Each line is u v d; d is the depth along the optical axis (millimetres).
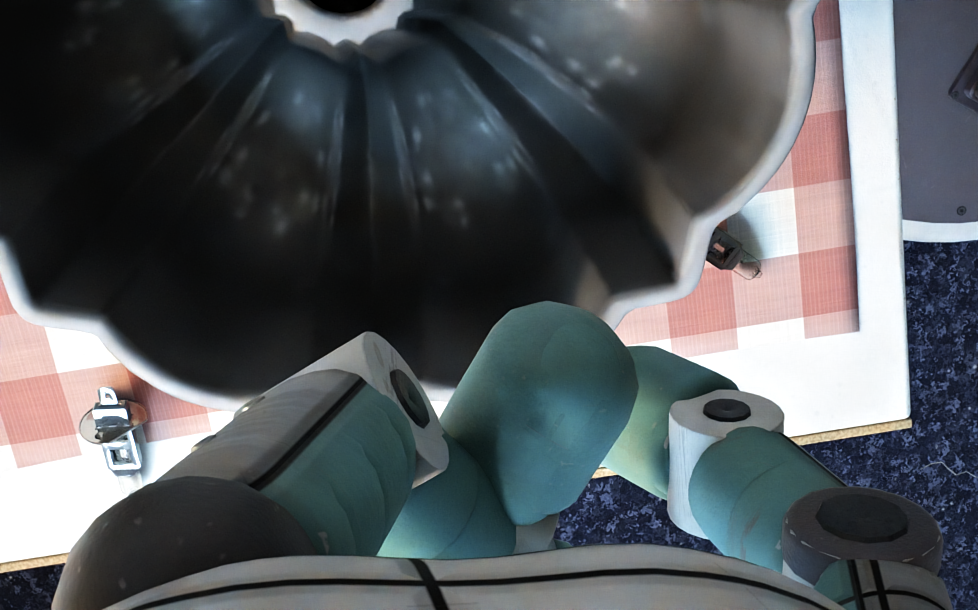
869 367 479
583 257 389
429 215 435
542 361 125
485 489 127
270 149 432
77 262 377
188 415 472
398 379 116
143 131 419
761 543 130
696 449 146
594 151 427
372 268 435
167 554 71
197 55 416
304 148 433
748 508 134
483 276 423
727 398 154
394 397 114
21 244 350
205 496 75
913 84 1093
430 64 416
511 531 131
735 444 142
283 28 393
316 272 421
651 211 388
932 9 1072
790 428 486
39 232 361
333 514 84
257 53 415
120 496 484
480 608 62
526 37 422
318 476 86
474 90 424
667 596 63
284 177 435
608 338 130
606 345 128
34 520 486
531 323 128
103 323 353
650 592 63
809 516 125
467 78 421
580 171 429
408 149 431
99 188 404
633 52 422
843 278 465
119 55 417
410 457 108
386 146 432
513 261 424
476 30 412
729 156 365
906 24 1075
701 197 360
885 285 468
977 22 1078
